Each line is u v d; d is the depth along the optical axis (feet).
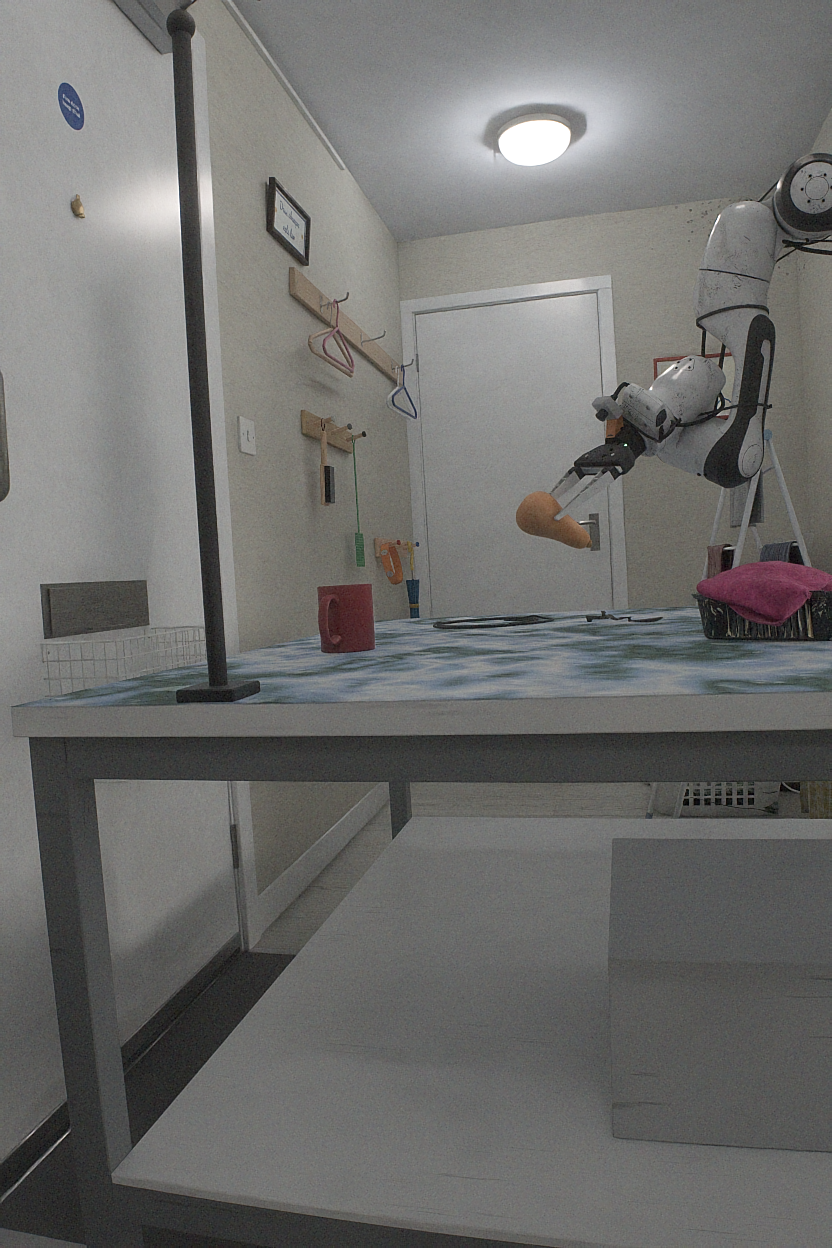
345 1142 2.884
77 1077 2.760
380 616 10.445
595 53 7.745
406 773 2.405
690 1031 2.731
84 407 4.644
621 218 11.450
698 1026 2.723
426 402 12.262
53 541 4.339
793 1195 2.471
